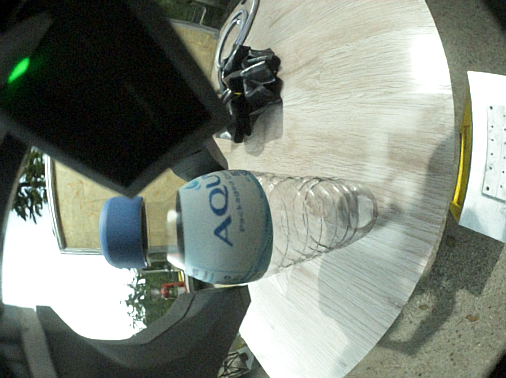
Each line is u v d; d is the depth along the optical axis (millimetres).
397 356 461
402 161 120
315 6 173
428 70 78
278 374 253
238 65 303
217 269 63
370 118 145
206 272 64
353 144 167
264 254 67
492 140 110
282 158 277
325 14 163
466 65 228
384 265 130
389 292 120
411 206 112
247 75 261
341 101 174
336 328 166
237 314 56
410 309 510
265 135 319
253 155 359
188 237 61
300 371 202
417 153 106
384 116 131
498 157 100
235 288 67
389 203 132
